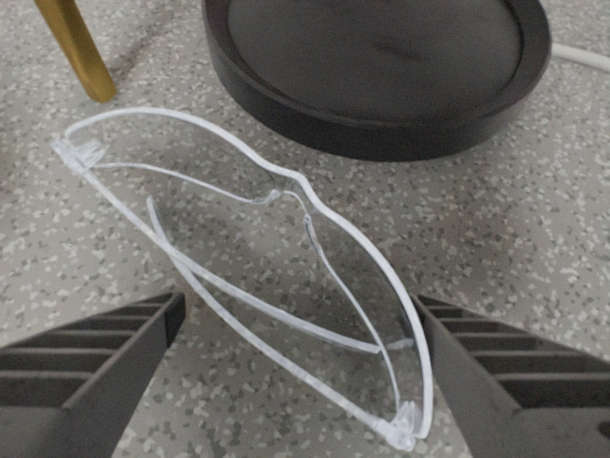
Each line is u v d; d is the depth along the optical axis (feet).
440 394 0.439
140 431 0.408
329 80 0.589
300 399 0.430
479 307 0.489
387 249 0.520
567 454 0.185
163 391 0.427
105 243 0.505
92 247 0.502
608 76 0.705
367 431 0.418
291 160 0.581
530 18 0.672
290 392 0.433
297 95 0.576
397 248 0.522
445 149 0.574
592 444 0.191
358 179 0.571
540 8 0.667
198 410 0.420
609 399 0.255
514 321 0.482
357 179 0.571
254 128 0.606
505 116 0.574
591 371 0.282
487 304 0.491
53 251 0.496
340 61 0.610
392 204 0.554
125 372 0.280
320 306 0.480
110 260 0.495
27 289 0.472
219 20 0.631
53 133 0.584
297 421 0.419
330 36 0.637
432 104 0.576
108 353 0.277
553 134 0.631
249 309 0.474
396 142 0.541
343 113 0.565
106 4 0.732
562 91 0.680
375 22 0.659
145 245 0.506
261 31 0.634
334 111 0.566
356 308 0.481
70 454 0.211
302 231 0.527
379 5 0.682
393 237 0.529
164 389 0.428
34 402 0.247
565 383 0.251
